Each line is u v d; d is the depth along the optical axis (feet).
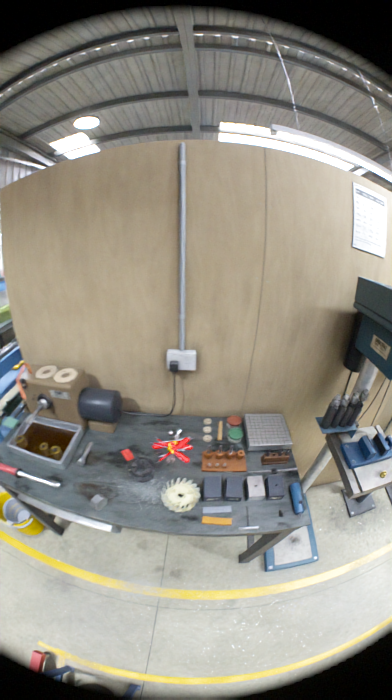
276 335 2.887
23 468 2.410
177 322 2.950
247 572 2.942
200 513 2.115
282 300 2.655
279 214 2.149
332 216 2.016
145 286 2.760
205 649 1.215
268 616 1.790
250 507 2.132
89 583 2.583
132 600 2.370
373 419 3.461
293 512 1.967
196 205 2.228
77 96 4.405
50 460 2.471
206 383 3.354
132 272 2.687
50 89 3.164
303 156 1.686
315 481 4.586
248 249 2.415
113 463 2.737
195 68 2.885
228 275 2.596
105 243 2.526
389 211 1.710
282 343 2.931
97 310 2.970
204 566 3.197
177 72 3.669
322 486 4.649
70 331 3.165
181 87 4.821
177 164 1.984
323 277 2.425
